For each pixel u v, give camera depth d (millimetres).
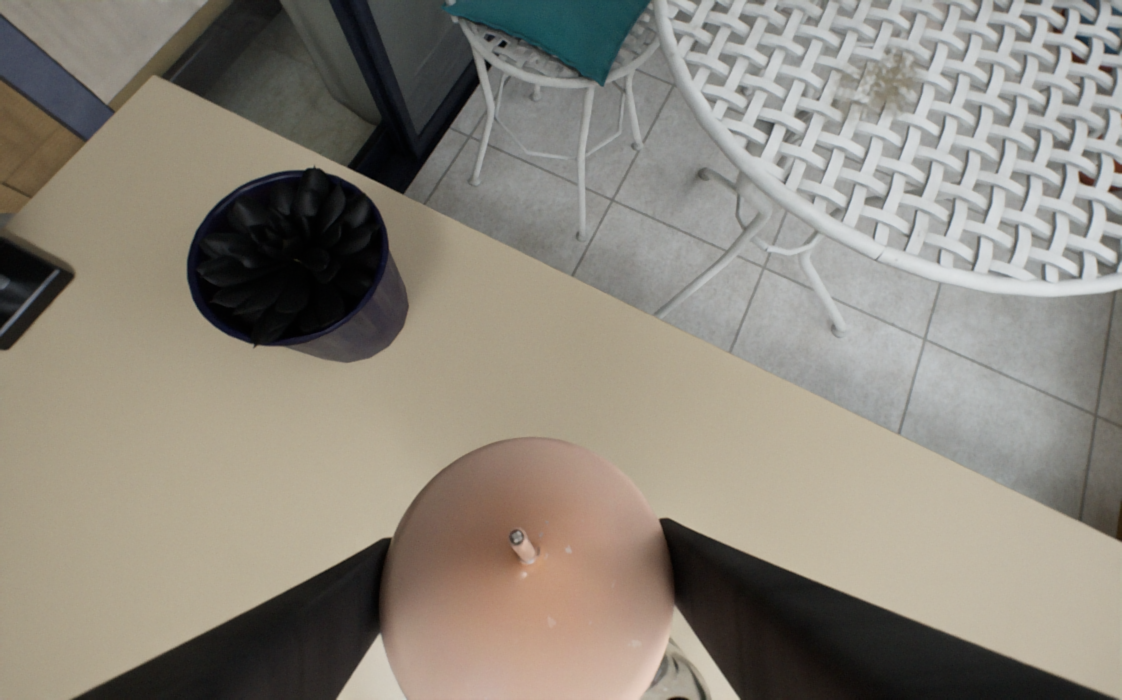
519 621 94
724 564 86
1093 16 500
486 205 1184
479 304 315
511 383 301
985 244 415
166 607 258
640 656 97
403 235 327
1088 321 1165
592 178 1219
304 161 340
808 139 437
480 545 102
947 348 1129
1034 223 422
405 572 103
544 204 1192
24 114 767
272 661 64
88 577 261
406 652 95
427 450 287
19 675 247
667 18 470
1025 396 1104
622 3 761
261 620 71
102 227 319
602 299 320
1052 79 469
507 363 305
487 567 99
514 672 91
